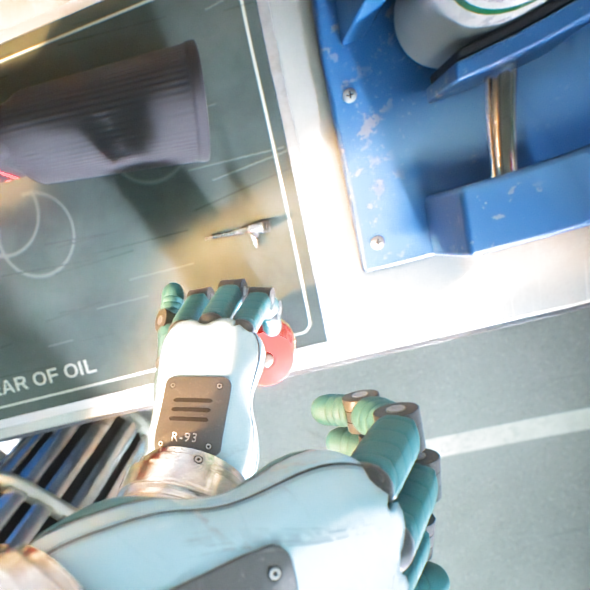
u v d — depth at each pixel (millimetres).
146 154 368
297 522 122
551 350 1238
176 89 334
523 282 417
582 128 380
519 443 1305
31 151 359
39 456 937
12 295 491
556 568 1371
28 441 982
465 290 426
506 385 1275
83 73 354
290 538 120
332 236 433
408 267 429
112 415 508
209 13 405
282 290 450
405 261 420
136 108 341
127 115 344
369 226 417
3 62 439
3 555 109
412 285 432
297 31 399
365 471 134
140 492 247
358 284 439
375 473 133
